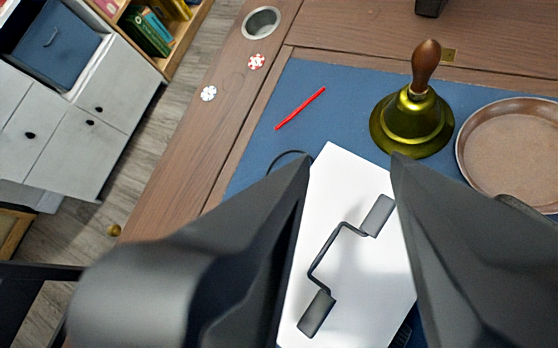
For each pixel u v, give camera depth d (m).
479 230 0.051
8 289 0.540
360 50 0.543
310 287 0.290
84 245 1.590
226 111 0.595
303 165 0.094
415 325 0.376
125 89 1.547
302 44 0.592
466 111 0.446
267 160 0.527
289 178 0.081
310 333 0.267
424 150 0.436
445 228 0.056
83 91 1.361
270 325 0.070
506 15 0.477
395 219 0.286
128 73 1.534
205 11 1.899
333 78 0.541
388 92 0.497
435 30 0.509
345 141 0.492
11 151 1.182
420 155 0.439
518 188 0.386
